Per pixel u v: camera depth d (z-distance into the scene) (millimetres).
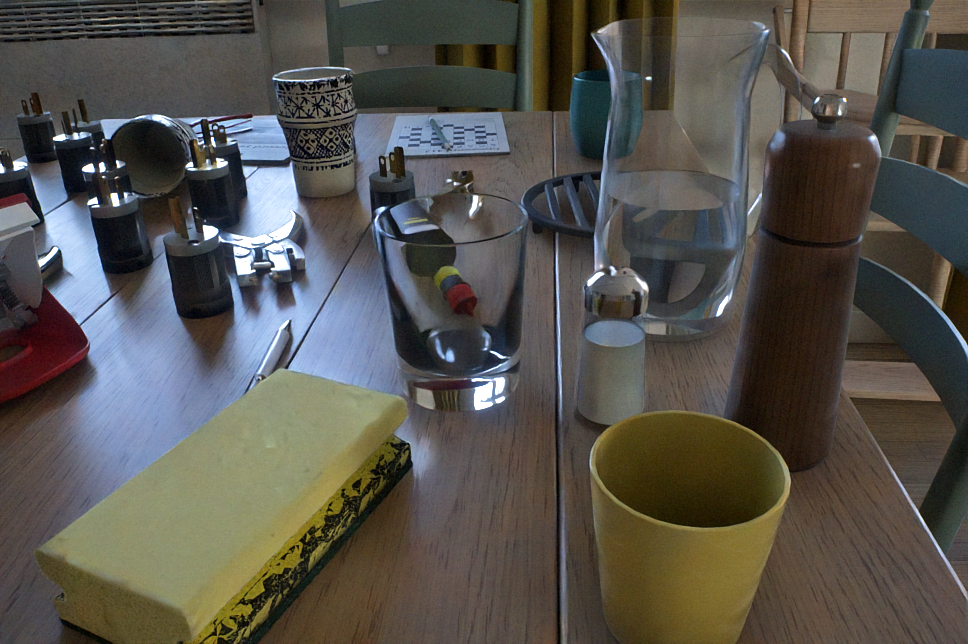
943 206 788
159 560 293
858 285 935
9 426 450
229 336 542
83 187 853
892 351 1983
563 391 467
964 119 769
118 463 416
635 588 276
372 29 1446
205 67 1745
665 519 328
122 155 832
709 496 318
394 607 324
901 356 1960
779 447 386
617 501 264
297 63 1818
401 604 325
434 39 1449
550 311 562
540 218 682
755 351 378
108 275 645
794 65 1444
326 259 661
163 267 656
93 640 312
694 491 320
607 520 274
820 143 326
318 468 340
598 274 406
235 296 600
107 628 301
